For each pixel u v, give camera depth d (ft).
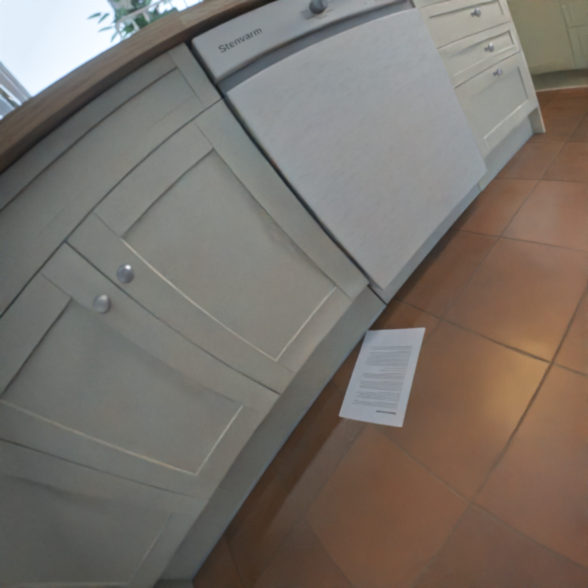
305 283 2.035
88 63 0.527
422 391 2.132
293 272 1.941
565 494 1.325
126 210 0.937
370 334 2.752
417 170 2.606
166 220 1.160
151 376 1.130
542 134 4.497
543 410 1.732
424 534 1.365
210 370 1.463
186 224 1.269
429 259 3.233
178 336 1.275
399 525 1.439
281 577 1.222
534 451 1.566
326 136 1.847
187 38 0.935
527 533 1.229
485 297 2.573
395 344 2.549
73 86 0.507
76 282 0.735
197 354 1.385
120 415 0.931
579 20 4.406
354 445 1.960
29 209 0.503
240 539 1.481
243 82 1.279
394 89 2.184
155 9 1.273
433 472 1.659
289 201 1.793
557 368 1.898
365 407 2.177
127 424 0.961
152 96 0.908
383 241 2.475
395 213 2.517
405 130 2.390
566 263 2.504
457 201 3.132
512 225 3.124
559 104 5.295
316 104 1.714
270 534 1.502
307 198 1.851
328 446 2.011
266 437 2.003
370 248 2.381
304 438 2.128
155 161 1.021
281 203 1.749
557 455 1.502
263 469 1.959
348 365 2.571
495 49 3.173
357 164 2.110
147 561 0.836
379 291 2.866
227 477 1.665
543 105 5.528
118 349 0.957
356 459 1.868
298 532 1.496
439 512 1.452
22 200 0.469
